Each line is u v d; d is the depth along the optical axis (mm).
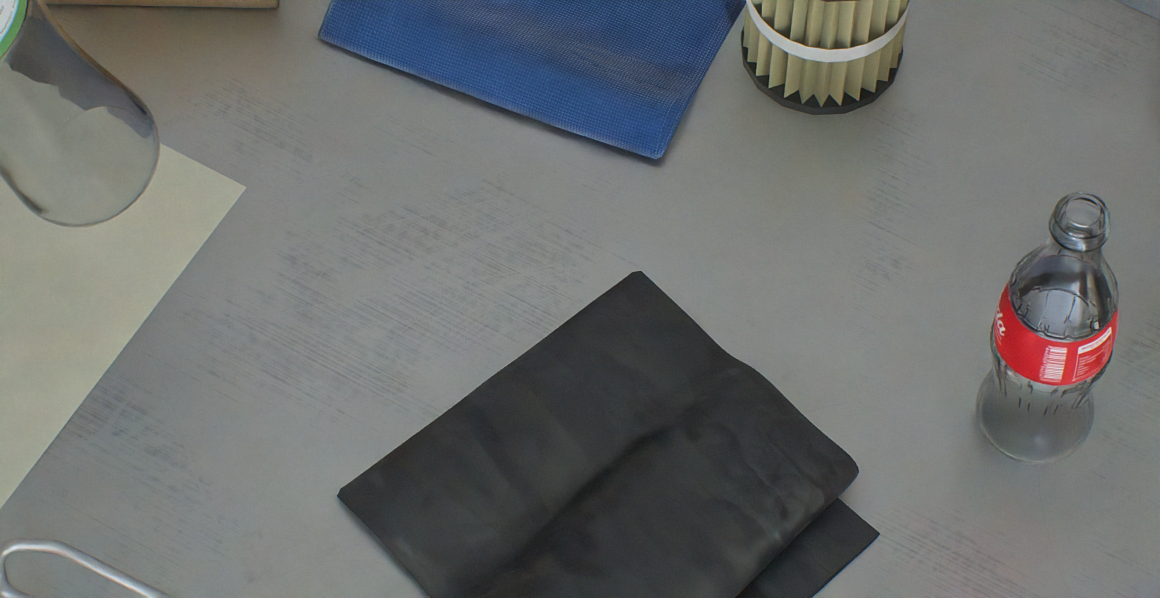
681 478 1421
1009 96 1552
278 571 1422
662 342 1472
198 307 1491
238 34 1570
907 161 1533
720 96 1552
